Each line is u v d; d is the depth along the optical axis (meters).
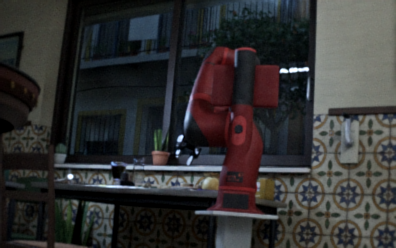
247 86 2.161
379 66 2.818
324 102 2.939
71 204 3.554
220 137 2.213
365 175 2.758
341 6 2.982
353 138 2.812
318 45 3.012
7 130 0.737
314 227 2.846
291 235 2.901
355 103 2.851
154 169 3.374
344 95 2.889
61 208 3.480
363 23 2.901
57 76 4.173
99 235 3.546
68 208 3.523
